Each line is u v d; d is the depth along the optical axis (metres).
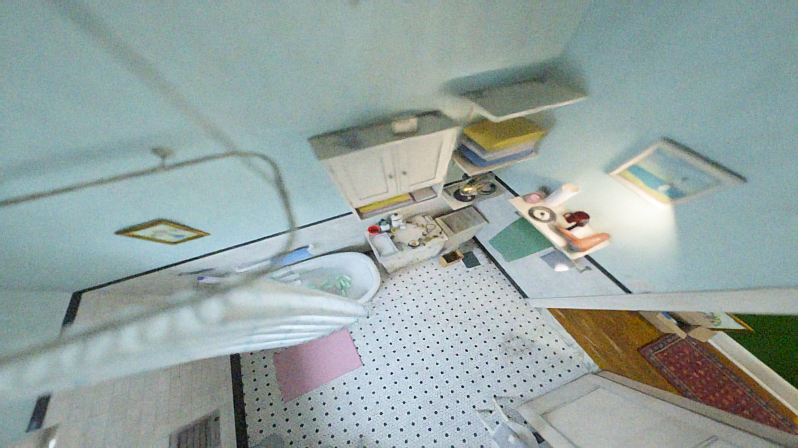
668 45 0.660
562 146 1.107
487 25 0.706
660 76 0.704
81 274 1.109
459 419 1.730
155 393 1.330
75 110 0.541
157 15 0.453
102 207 0.809
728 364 1.898
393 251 1.762
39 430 0.919
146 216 0.920
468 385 1.852
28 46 0.431
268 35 0.541
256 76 0.610
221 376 1.767
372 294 1.795
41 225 0.787
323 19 0.551
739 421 1.088
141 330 0.452
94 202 0.779
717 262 0.802
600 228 1.142
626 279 1.153
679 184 0.781
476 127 1.077
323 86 0.697
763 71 0.549
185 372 1.540
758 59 0.547
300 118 0.767
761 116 0.582
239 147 0.785
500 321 2.133
